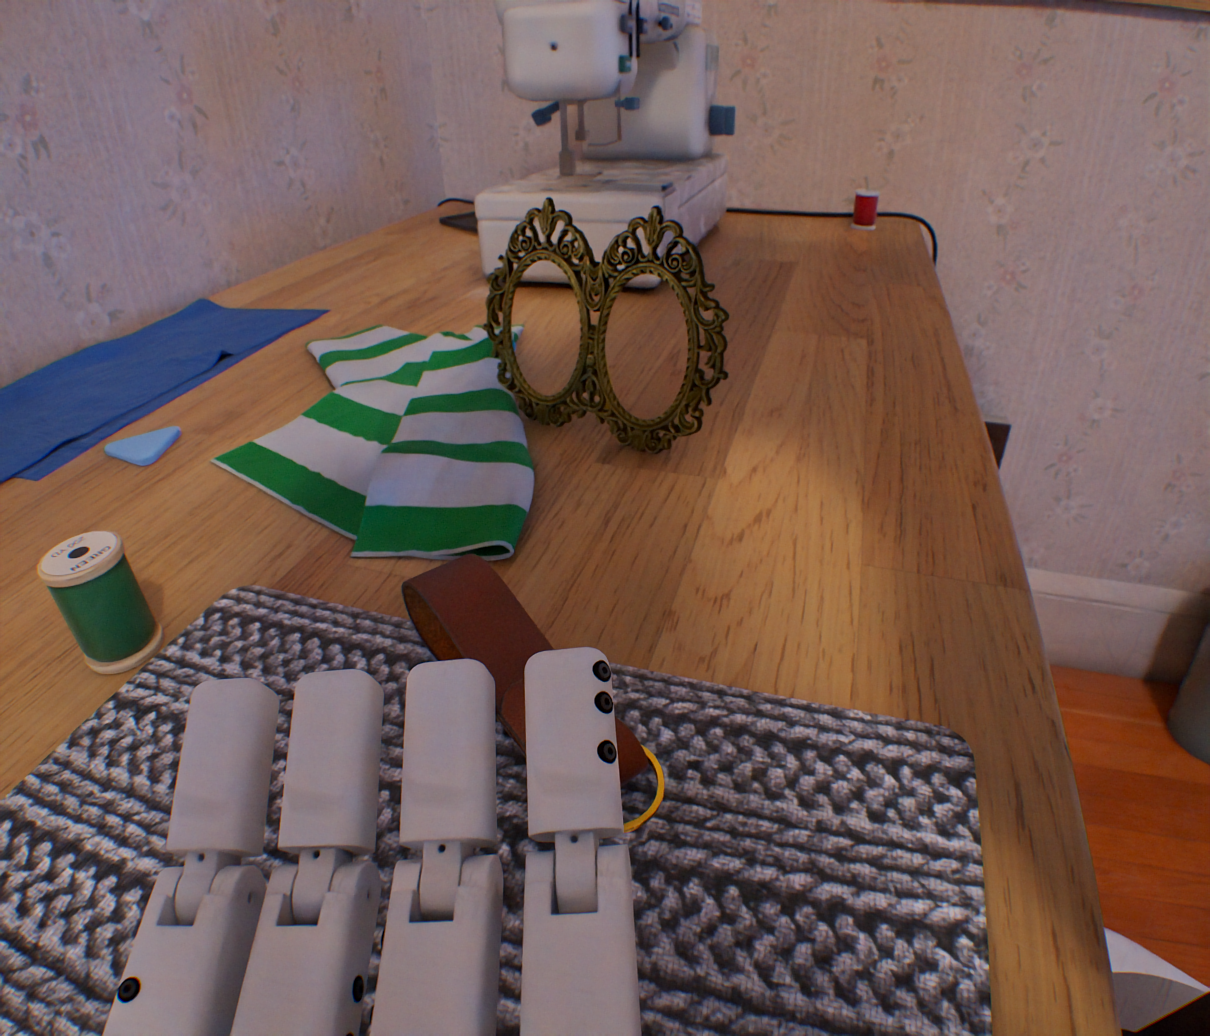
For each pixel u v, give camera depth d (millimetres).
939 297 620
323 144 859
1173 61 762
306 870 105
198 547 321
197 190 694
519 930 172
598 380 383
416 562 308
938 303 605
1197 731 1033
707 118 781
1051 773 206
